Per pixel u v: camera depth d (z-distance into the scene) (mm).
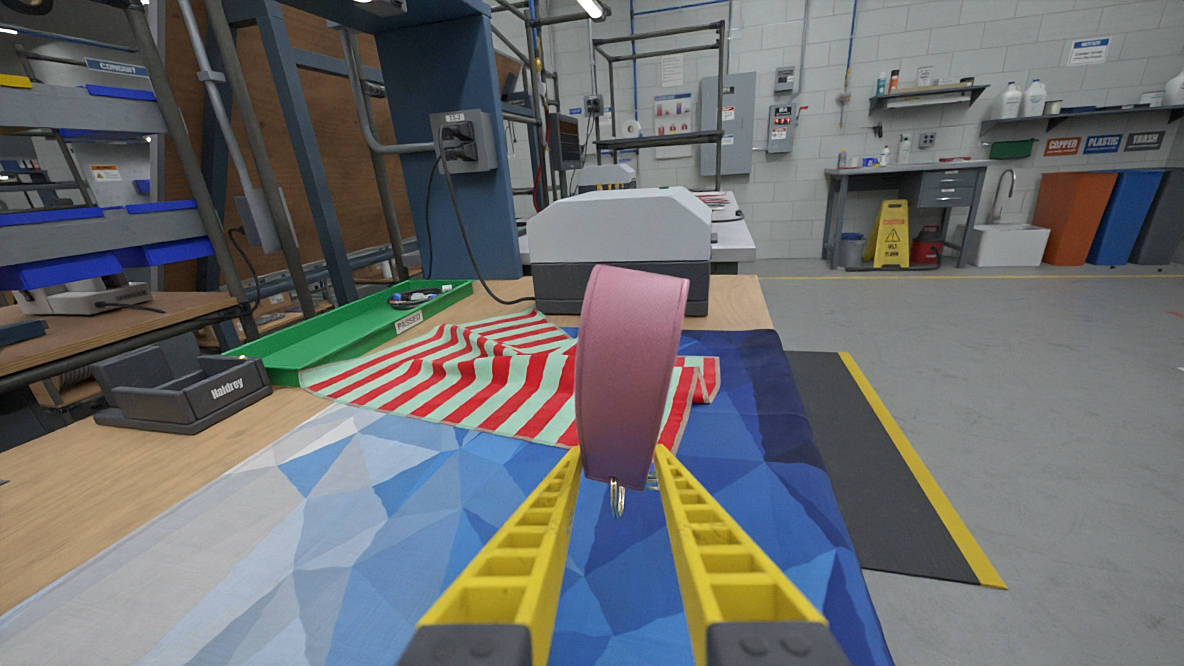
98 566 306
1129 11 3590
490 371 533
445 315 811
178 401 450
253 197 975
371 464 396
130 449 448
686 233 660
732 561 107
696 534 120
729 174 4726
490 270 1045
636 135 2747
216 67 1083
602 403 146
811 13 4080
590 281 133
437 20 871
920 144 4203
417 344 674
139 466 419
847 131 4337
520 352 596
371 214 1956
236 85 915
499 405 478
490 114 913
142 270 2344
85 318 928
